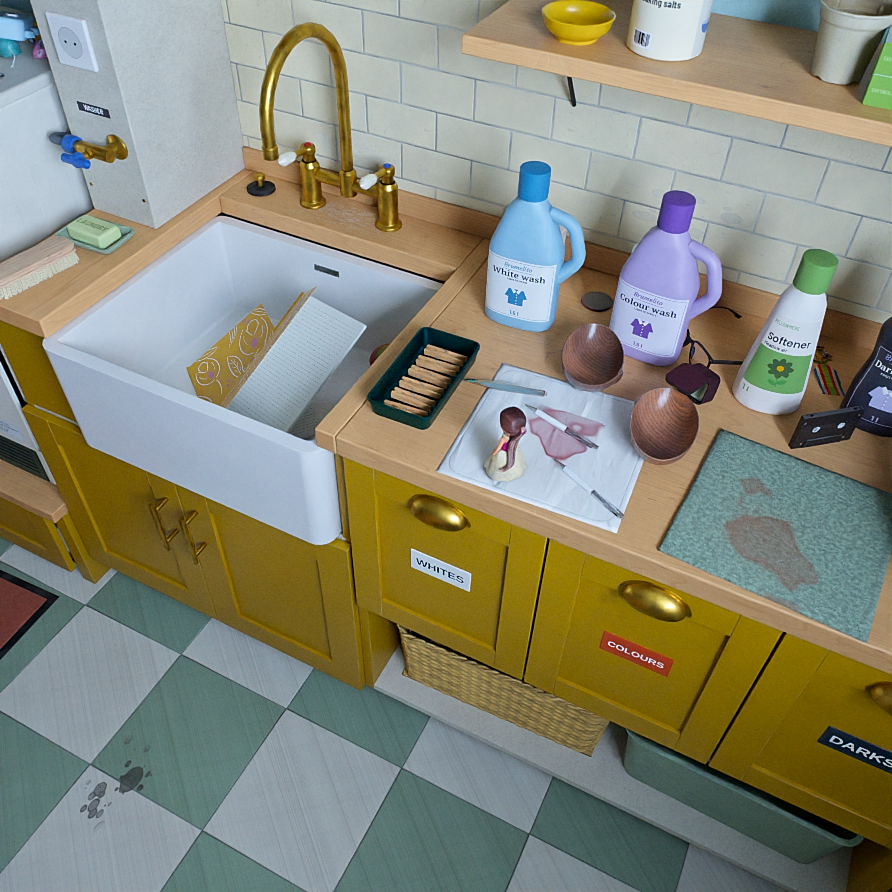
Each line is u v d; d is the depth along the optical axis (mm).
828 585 1069
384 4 1429
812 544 1116
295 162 1736
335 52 1440
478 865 1669
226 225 1733
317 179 1659
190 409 1340
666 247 1243
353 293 1689
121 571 2010
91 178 1621
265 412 1541
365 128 1610
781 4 1169
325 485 1344
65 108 1527
